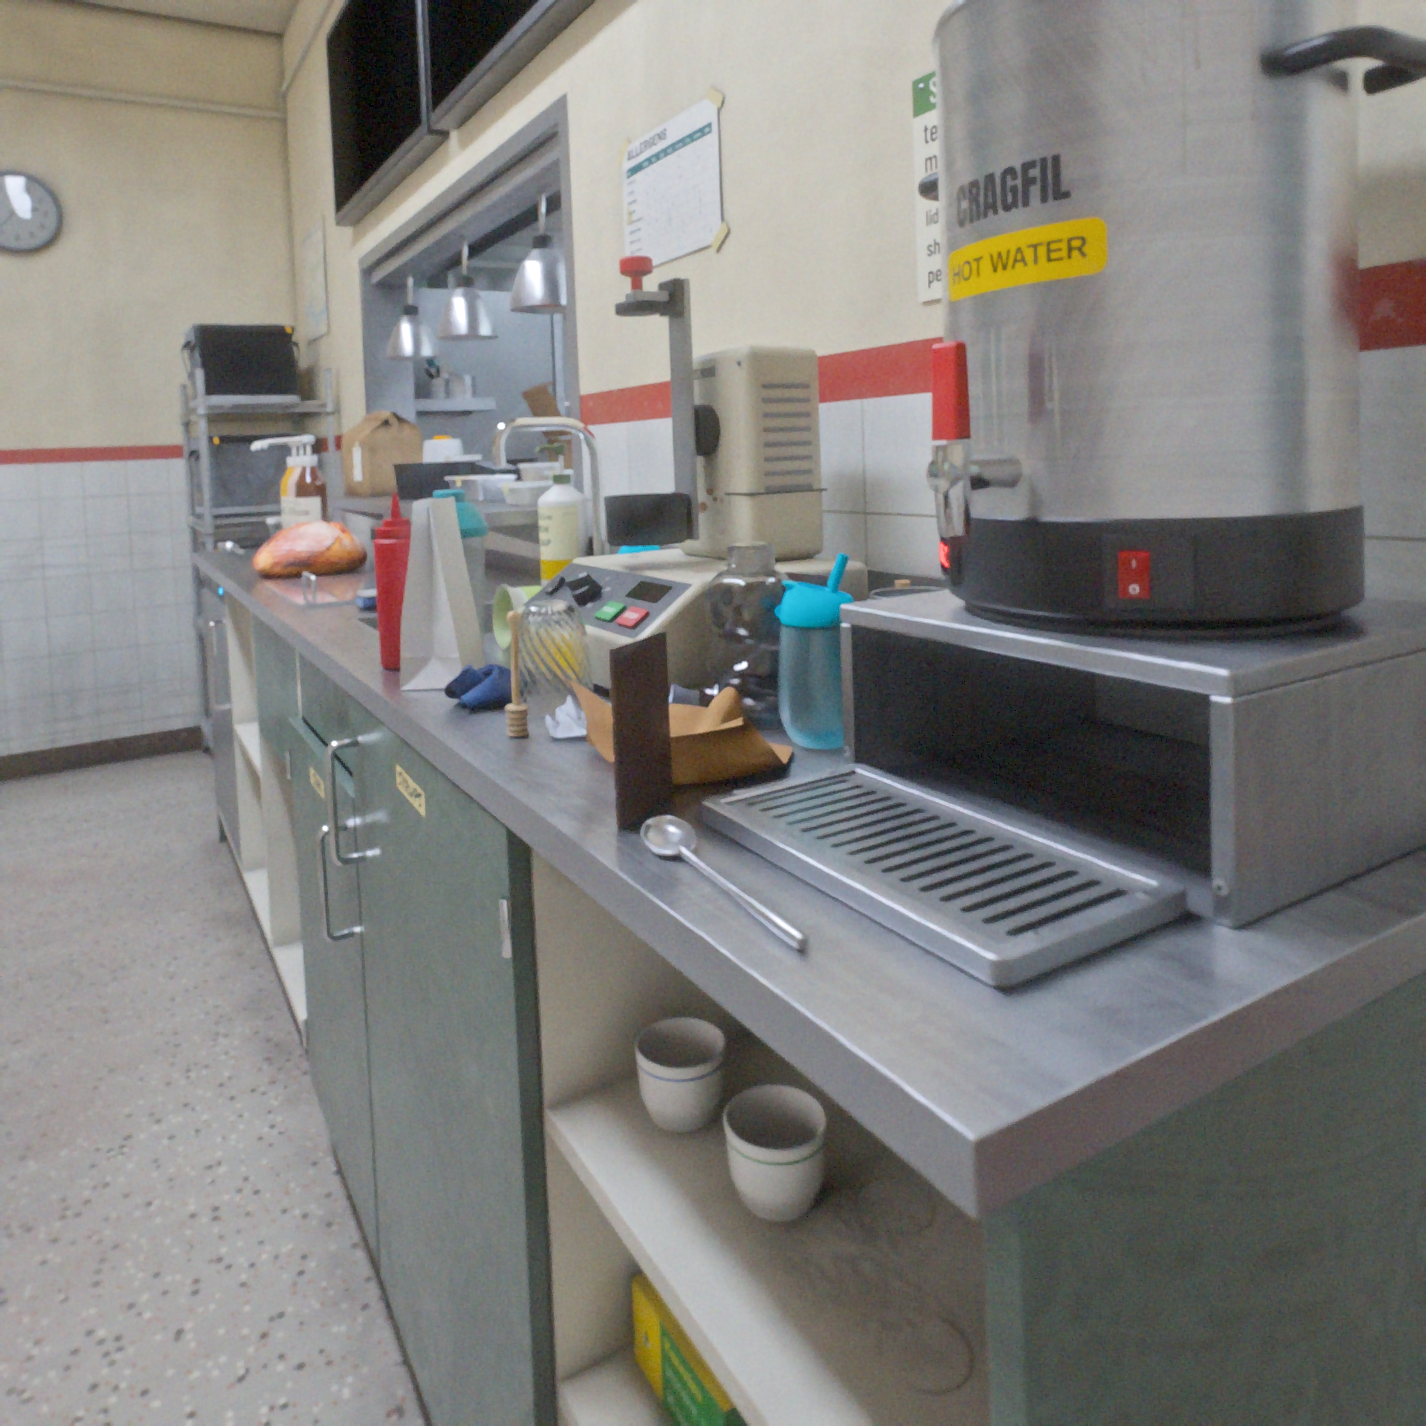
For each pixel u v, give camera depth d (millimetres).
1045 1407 381
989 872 551
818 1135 667
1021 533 621
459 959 906
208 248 4177
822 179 1257
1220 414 564
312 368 4118
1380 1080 495
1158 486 573
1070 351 592
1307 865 533
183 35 4112
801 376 1137
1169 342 567
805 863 574
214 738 3082
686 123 1517
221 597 2663
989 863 563
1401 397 718
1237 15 553
